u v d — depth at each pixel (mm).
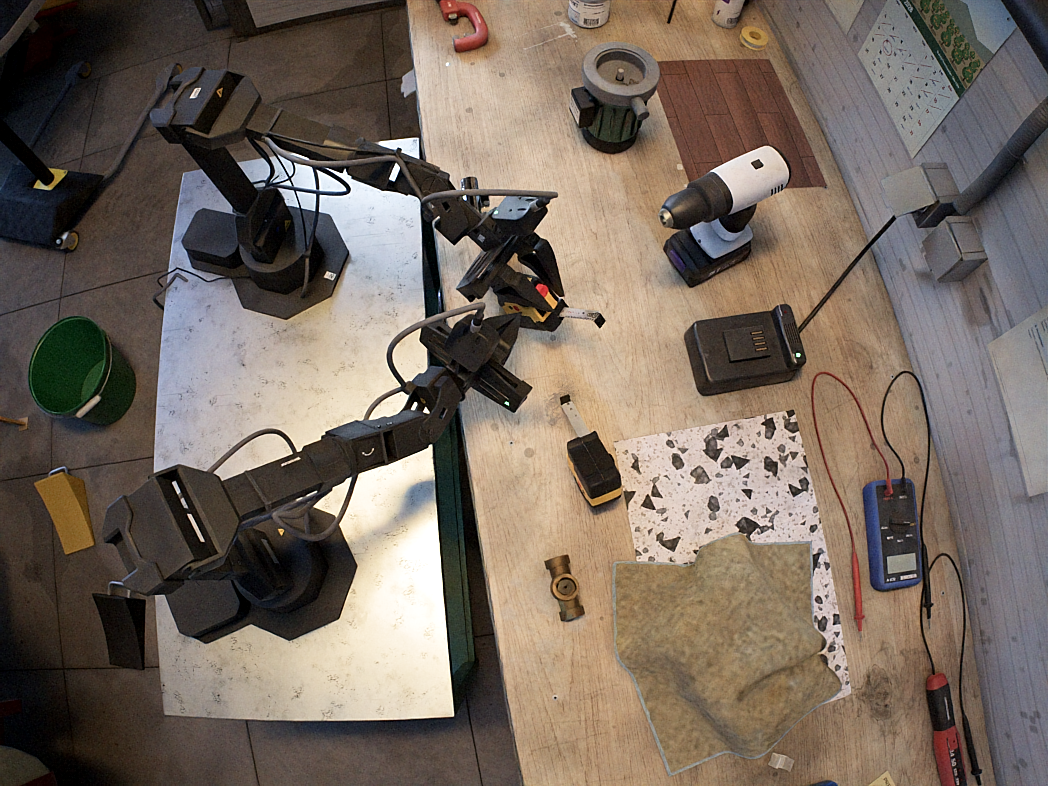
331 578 988
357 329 1112
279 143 753
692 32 1170
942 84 751
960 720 817
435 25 1164
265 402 1075
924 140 828
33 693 1608
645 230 1036
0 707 1064
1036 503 713
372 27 2306
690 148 1083
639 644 818
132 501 582
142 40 2329
